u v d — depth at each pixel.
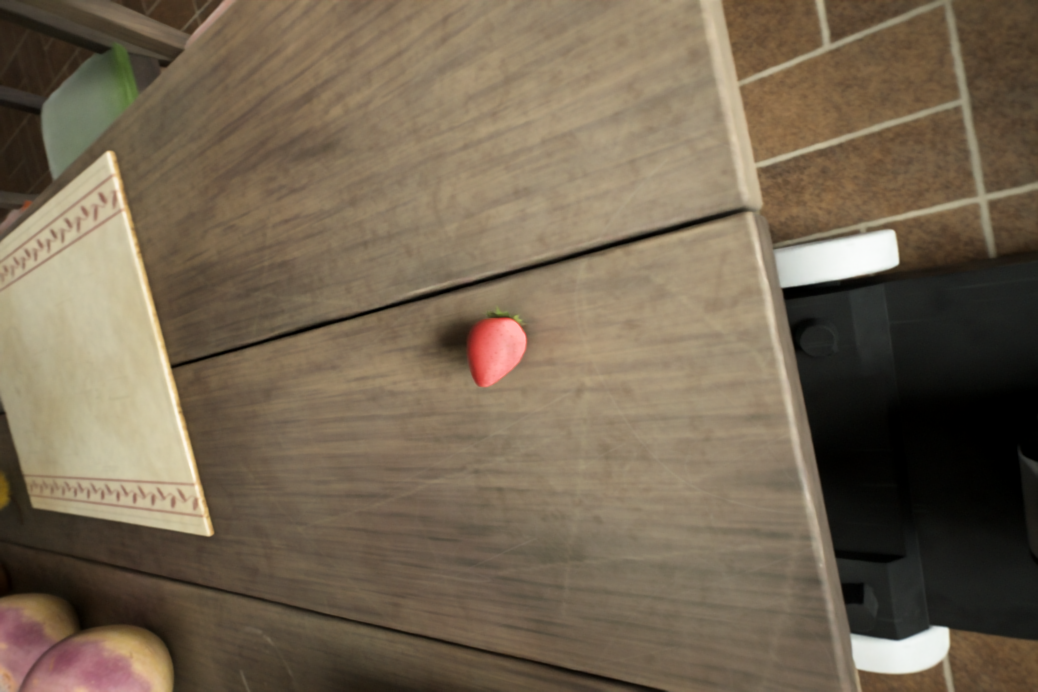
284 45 0.250
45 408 0.518
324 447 0.290
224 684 0.418
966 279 0.574
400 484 0.261
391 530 0.272
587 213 0.184
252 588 0.365
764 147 0.800
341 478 0.286
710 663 0.189
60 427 0.504
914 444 0.627
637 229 0.175
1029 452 0.477
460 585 0.251
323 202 0.255
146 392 0.387
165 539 0.430
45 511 0.598
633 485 0.193
